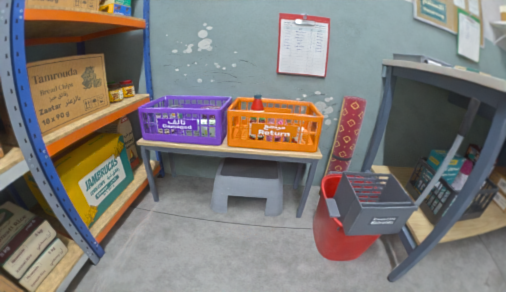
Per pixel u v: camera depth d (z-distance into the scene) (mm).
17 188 686
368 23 744
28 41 599
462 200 347
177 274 671
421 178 710
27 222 465
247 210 1036
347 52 840
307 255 757
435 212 595
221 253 781
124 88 938
